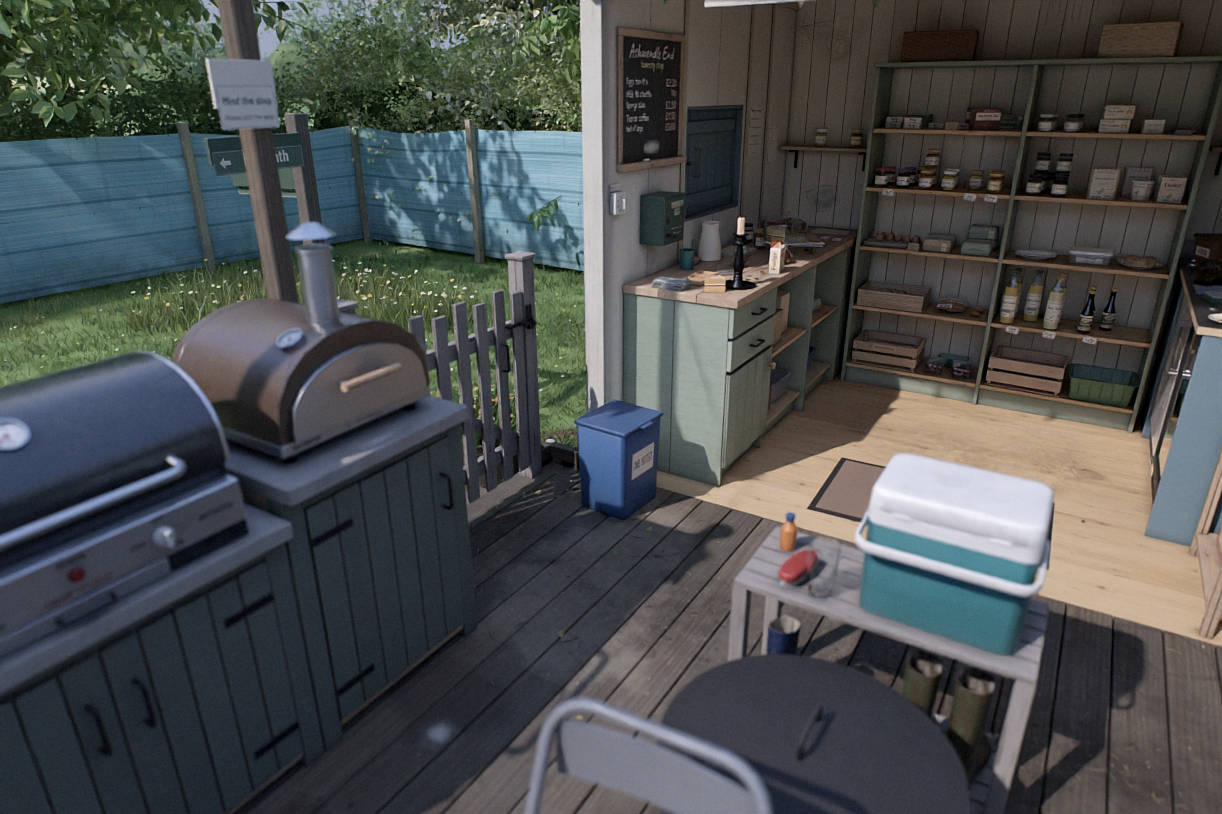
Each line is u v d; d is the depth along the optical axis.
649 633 2.645
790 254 4.112
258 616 1.879
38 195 8.013
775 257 3.709
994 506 1.720
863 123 4.679
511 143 9.288
